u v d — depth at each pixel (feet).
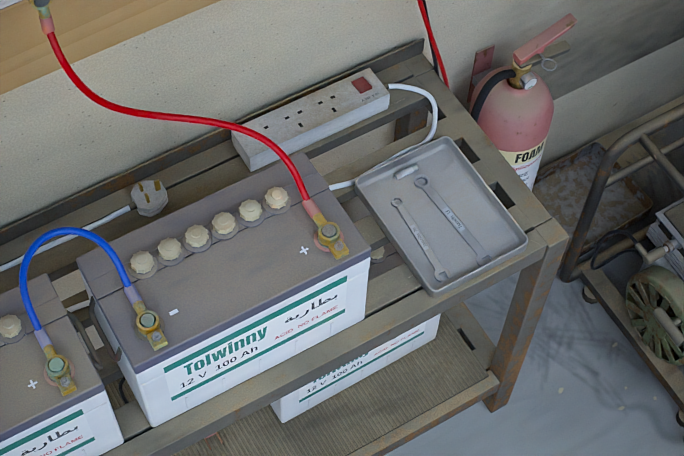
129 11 4.660
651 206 7.865
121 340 4.438
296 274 4.613
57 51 4.101
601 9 6.878
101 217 5.483
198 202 4.789
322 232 4.645
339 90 5.755
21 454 4.427
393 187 5.587
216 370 4.782
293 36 5.482
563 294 7.628
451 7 6.006
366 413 6.638
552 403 7.200
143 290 4.560
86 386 4.329
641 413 7.168
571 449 7.033
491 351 6.898
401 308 5.248
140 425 4.911
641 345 7.265
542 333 7.468
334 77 5.840
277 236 4.708
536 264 5.653
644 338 7.174
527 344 6.438
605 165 6.398
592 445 7.048
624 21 7.155
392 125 6.615
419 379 6.755
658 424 7.127
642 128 6.334
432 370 6.788
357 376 6.655
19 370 4.357
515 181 5.652
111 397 6.657
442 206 5.515
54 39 4.088
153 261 4.579
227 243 4.685
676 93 8.480
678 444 7.054
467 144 5.776
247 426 6.574
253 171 5.638
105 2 4.545
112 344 4.822
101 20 4.612
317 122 5.642
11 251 5.368
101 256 4.640
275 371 5.066
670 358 6.977
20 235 5.415
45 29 4.056
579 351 7.401
